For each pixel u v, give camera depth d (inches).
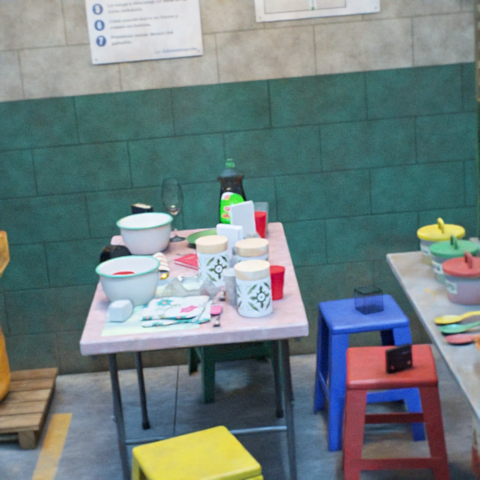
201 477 107.31
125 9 165.76
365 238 177.31
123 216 175.15
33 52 167.42
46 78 168.59
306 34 167.78
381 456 145.64
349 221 176.43
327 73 169.56
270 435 154.42
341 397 146.66
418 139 172.92
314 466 144.45
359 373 129.03
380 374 128.24
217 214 175.49
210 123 171.28
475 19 106.91
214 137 171.93
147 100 169.98
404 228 177.01
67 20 166.20
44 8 165.60
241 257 128.02
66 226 175.36
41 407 160.76
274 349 156.55
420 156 173.71
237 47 168.05
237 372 177.66
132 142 171.79
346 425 128.40
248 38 167.71
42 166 172.48
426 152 173.55
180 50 167.73
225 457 111.01
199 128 171.46
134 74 168.79
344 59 169.02
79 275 177.76
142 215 151.23
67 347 181.24
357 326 144.99
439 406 126.72
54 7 165.60
